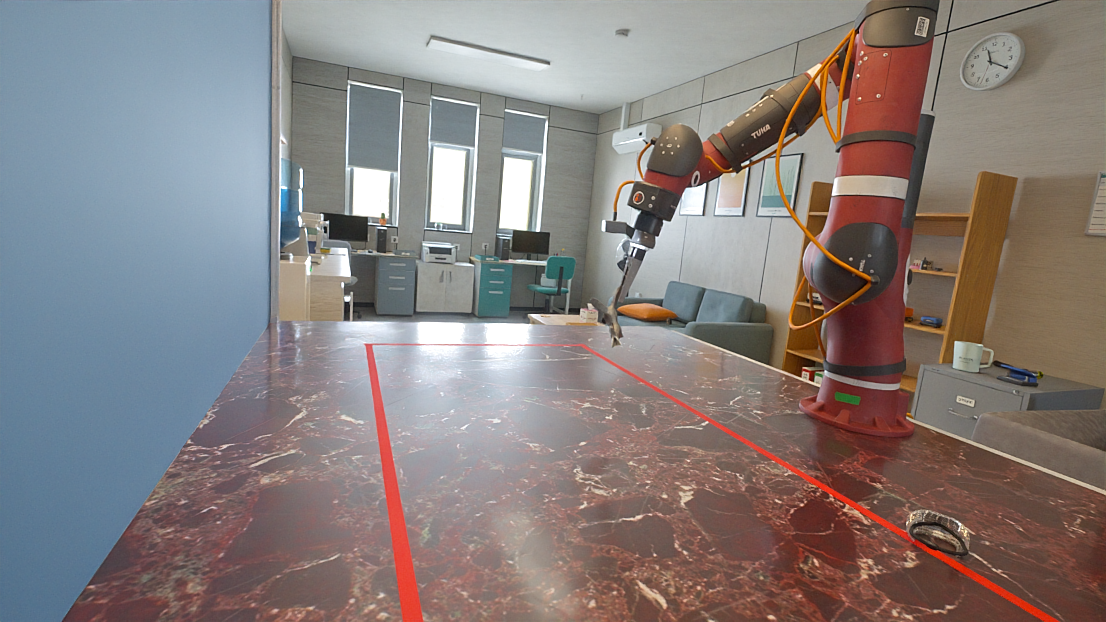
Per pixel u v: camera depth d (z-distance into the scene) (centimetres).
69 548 41.0
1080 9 261.4
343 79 621.6
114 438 48.5
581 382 116.0
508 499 63.9
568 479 70.4
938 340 319.5
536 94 671.8
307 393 93.7
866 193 82.5
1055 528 69.2
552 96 674.5
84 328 42.4
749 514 65.5
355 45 539.7
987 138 297.8
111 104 46.0
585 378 119.5
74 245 40.5
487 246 719.8
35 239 35.4
